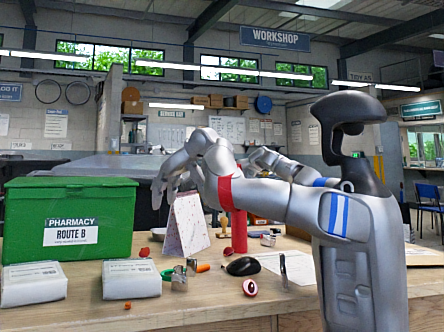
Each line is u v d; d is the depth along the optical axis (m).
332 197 0.570
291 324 0.848
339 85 9.383
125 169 1.940
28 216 1.016
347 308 0.600
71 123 7.252
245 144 8.106
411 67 10.270
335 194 0.572
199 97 7.870
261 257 1.106
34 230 1.015
